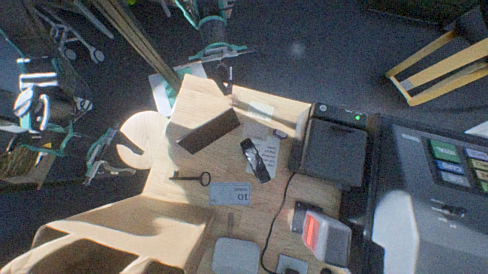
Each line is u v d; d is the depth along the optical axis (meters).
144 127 0.770
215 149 0.506
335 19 1.659
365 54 1.580
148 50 0.621
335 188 0.483
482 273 0.268
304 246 0.453
